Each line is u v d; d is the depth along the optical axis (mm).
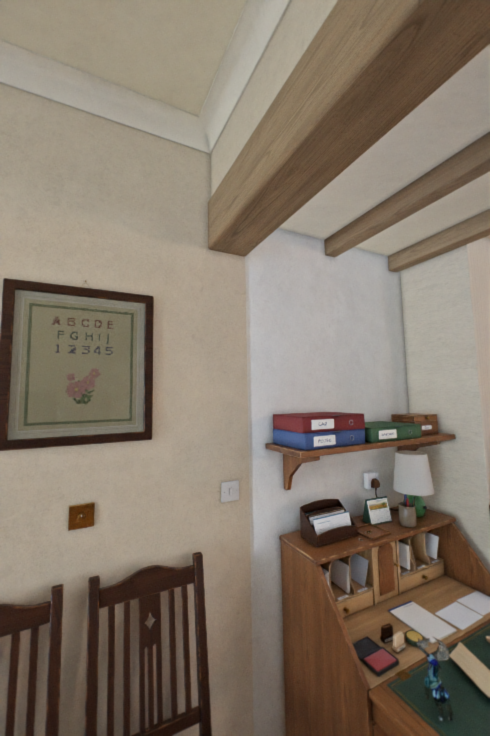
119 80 1292
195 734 1299
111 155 1361
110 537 1227
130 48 1175
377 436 1539
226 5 1050
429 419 1795
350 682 1118
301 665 1361
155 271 1400
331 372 1793
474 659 1106
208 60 1221
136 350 1323
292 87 915
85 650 1158
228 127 1381
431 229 1761
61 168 1269
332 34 768
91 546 1196
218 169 1474
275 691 1470
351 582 1459
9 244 1168
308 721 1311
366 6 675
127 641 1132
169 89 1334
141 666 1132
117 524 1242
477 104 1000
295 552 1420
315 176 1021
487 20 600
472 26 610
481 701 1015
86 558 1186
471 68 889
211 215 1483
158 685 1140
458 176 1194
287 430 1462
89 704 1039
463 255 1776
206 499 1408
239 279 1584
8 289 1134
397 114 799
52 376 1181
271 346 1632
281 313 1678
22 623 1021
